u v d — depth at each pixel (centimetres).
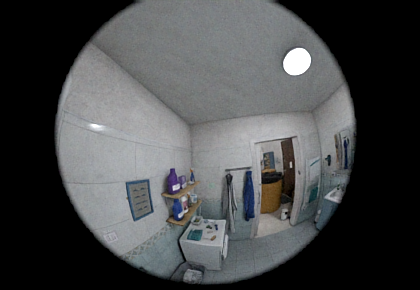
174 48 44.5
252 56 51.3
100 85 30.3
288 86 76.8
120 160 46.9
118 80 44.6
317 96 75.7
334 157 59.0
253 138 154.0
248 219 109.5
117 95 46.2
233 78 77.6
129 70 50.4
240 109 139.4
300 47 25.4
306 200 84.1
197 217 118.4
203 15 23.4
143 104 74.4
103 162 33.6
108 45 19.9
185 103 115.6
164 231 60.0
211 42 42.9
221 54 52.7
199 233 77.3
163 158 96.2
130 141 58.4
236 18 23.8
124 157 50.7
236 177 147.0
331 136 71.0
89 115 25.9
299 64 38.0
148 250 29.1
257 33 31.2
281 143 301.2
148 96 81.0
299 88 74.3
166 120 111.1
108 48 22.1
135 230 33.7
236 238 110.5
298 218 81.4
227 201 126.6
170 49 44.6
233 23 27.7
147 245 32.5
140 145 68.1
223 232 79.9
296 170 128.4
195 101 113.4
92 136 28.2
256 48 43.5
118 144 47.4
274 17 14.3
